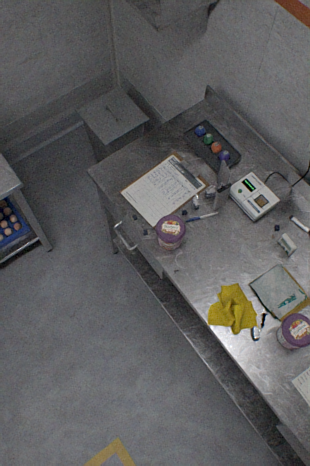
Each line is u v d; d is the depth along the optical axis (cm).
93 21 247.0
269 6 146.8
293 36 145.3
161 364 235.0
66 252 264.0
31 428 221.8
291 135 174.7
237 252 166.0
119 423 222.5
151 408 225.5
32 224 227.7
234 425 221.7
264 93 174.3
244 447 217.3
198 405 225.9
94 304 249.8
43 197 280.8
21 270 259.2
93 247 265.3
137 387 230.0
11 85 245.2
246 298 158.0
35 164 292.0
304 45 143.5
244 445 217.7
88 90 286.7
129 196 176.7
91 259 261.9
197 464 214.2
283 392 144.1
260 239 168.3
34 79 252.3
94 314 247.2
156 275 233.4
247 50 168.5
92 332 242.8
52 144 299.0
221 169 169.7
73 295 252.2
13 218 242.5
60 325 244.7
